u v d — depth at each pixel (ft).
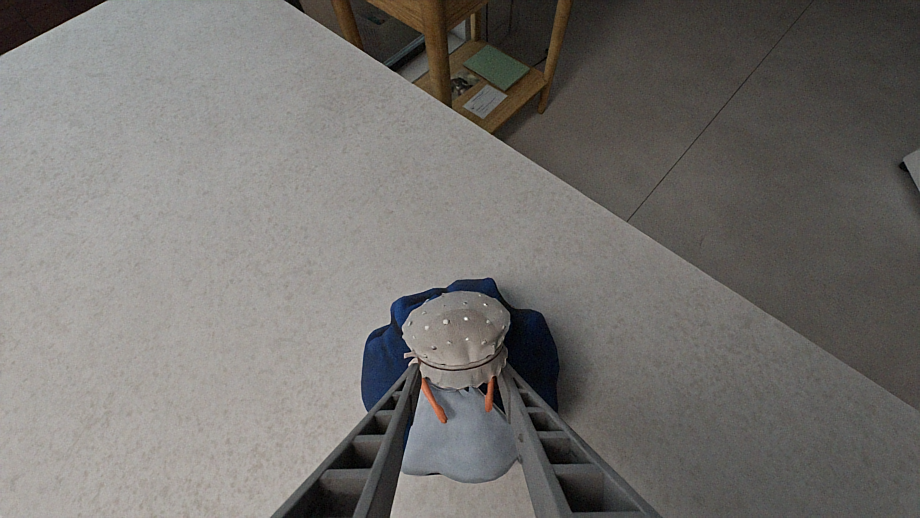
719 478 0.907
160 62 1.705
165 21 1.839
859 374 0.990
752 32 5.051
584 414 0.984
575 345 1.062
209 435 1.012
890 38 4.861
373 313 1.135
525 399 0.435
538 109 4.583
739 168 4.124
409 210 1.288
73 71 1.711
